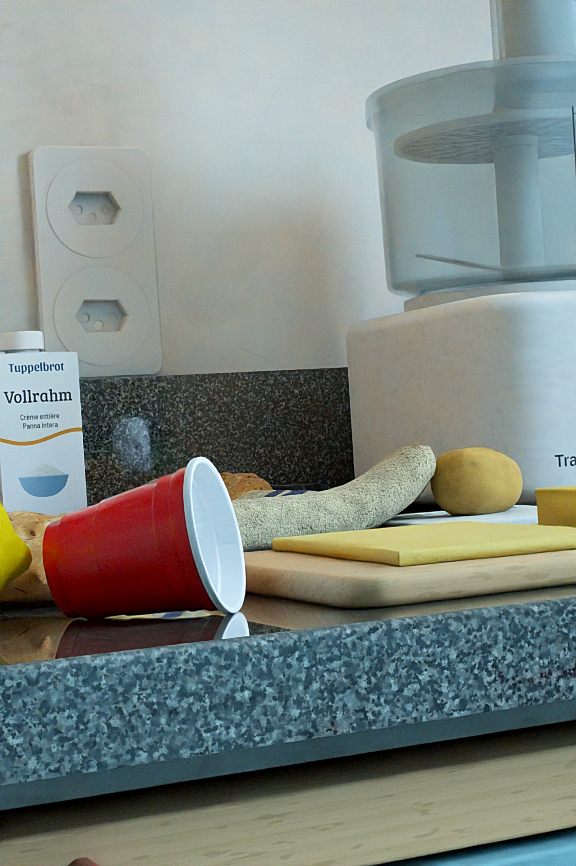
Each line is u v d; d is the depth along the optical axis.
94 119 1.076
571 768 0.493
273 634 0.429
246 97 1.122
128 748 0.410
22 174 1.055
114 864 0.432
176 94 1.101
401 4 1.175
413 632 0.444
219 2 1.115
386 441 0.973
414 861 0.482
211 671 0.419
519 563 0.493
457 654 0.450
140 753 0.411
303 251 1.138
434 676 0.447
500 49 1.209
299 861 0.455
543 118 0.927
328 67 1.149
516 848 0.489
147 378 1.066
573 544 0.517
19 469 0.964
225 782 0.473
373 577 0.472
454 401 0.893
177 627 0.456
